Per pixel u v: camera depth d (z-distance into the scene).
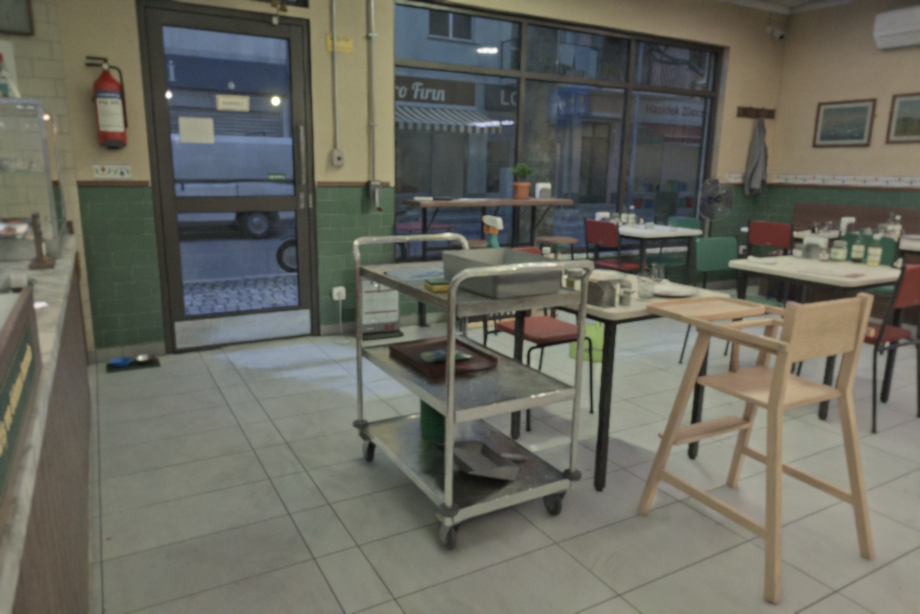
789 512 2.368
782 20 6.482
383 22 4.454
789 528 2.262
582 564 2.037
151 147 3.913
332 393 3.523
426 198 4.684
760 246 7.040
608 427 2.442
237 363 4.024
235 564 2.006
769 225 5.428
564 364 4.116
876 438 3.045
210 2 3.899
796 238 5.390
